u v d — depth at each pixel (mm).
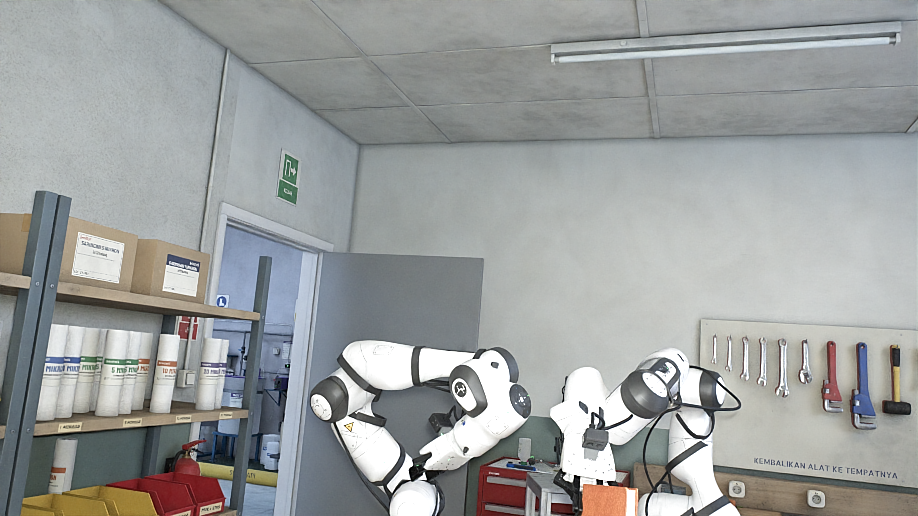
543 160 4066
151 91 2735
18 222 1921
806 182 3620
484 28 2777
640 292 3780
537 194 4043
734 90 3176
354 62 3197
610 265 3851
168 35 2814
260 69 3363
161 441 2840
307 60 3209
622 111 3535
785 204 3633
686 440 1831
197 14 2849
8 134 2169
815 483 3359
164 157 2812
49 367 1864
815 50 2743
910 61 2772
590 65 3035
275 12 2780
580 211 3951
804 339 3485
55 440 2362
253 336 2685
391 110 3781
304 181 3830
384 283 3906
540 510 2771
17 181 2203
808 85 3063
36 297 1766
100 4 2489
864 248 3489
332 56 3151
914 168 3481
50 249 1806
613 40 2773
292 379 4007
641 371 1499
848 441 3356
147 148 2723
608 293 3830
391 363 1596
